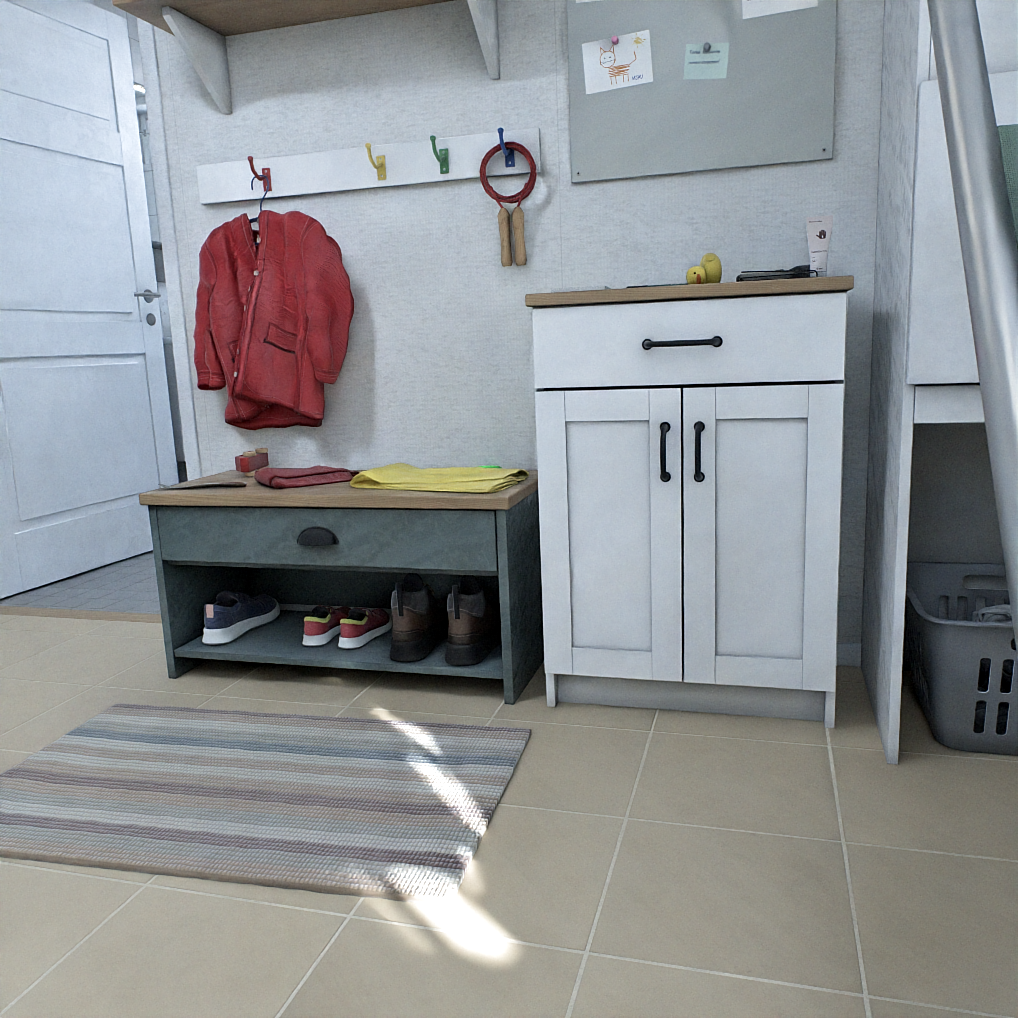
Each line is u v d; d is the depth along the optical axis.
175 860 1.358
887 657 1.602
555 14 1.965
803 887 1.246
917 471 1.928
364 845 1.383
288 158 2.182
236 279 2.235
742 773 1.576
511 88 2.022
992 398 0.405
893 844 1.340
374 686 2.053
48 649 2.416
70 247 3.154
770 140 1.882
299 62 2.148
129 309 3.424
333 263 2.125
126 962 1.149
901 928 1.153
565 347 1.719
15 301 2.949
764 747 1.671
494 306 2.131
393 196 2.147
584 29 1.942
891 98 1.654
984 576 1.931
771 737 1.711
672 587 1.752
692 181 1.954
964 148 0.457
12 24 2.910
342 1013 1.046
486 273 2.121
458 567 1.887
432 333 2.187
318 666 2.199
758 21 1.845
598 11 1.927
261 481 2.096
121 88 3.351
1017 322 0.411
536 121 2.021
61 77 3.098
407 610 1.976
